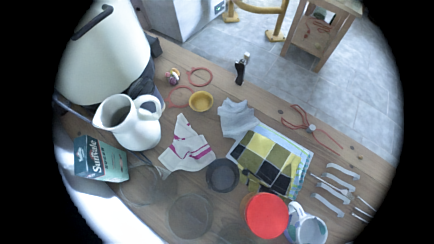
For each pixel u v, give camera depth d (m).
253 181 0.442
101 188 0.392
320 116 1.453
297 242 0.313
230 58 1.760
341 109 1.495
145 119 0.390
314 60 1.792
